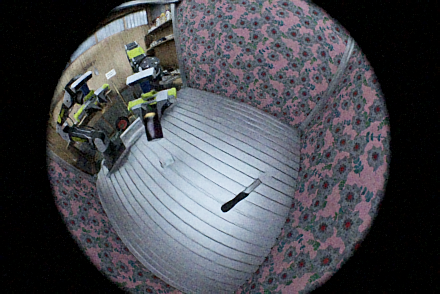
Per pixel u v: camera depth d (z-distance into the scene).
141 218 0.251
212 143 0.440
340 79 0.119
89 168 0.733
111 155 0.325
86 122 0.600
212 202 0.310
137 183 0.322
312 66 0.201
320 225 0.102
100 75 0.488
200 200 0.312
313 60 0.175
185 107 0.584
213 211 0.302
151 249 0.175
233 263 0.175
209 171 0.372
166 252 0.183
